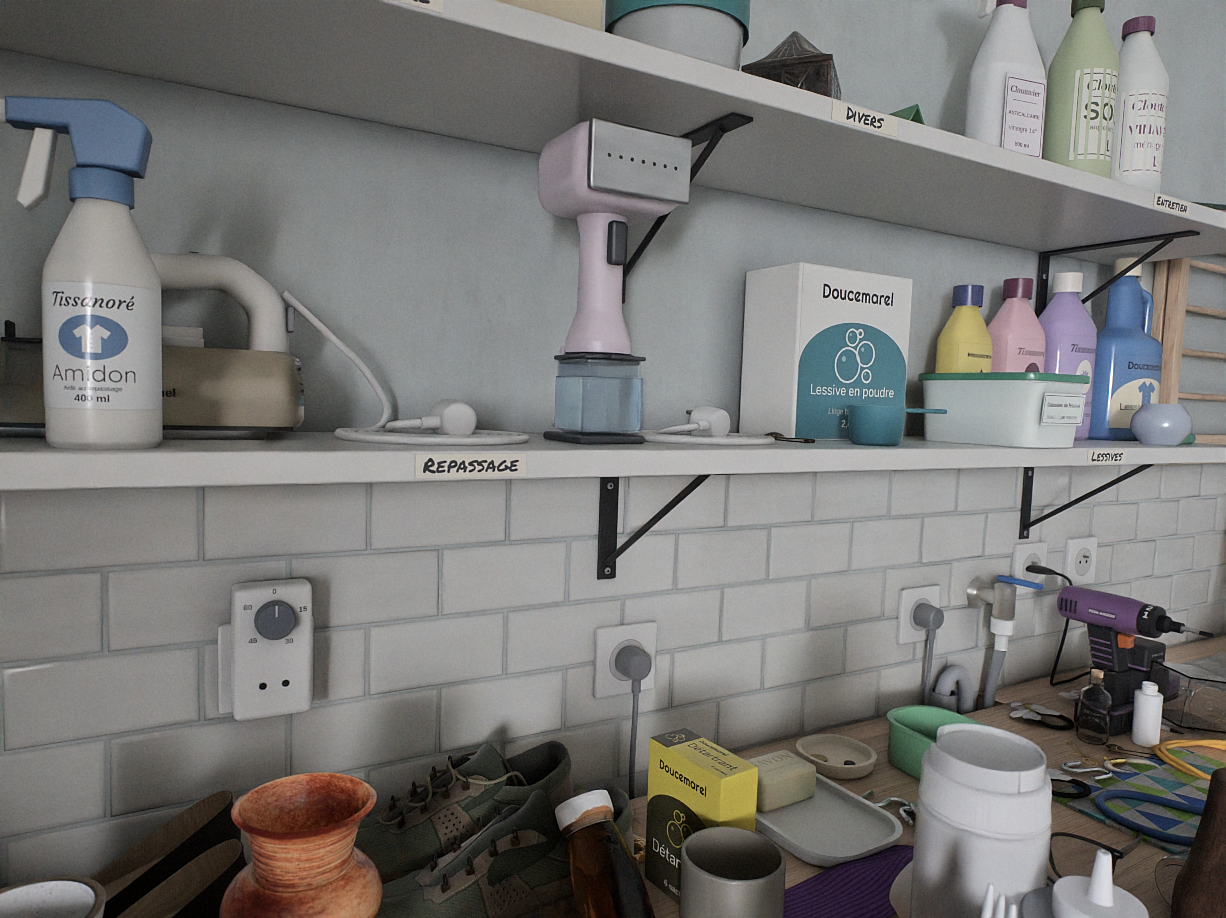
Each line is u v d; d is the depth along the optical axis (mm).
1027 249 1284
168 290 702
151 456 489
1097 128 1008
